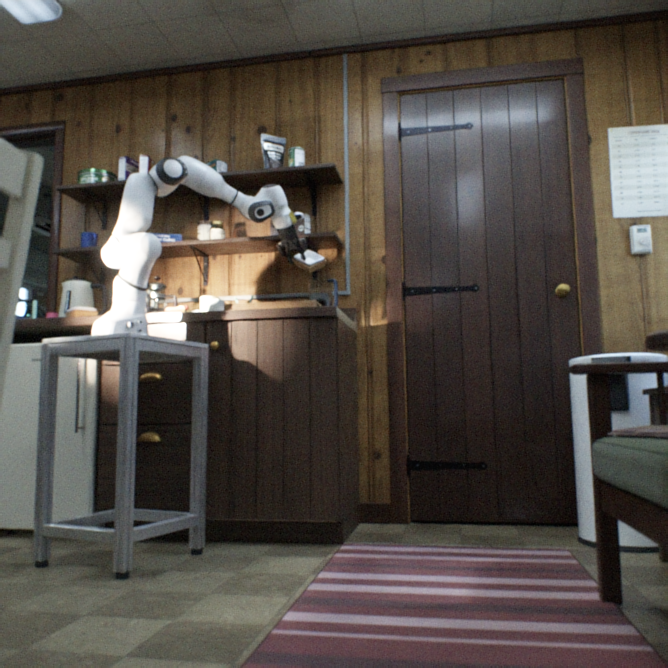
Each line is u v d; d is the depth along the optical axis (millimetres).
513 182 2834
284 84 3098
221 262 3040
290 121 3068
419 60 2986
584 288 2700
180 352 2141
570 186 2786
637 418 2163
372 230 2922
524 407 2701
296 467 2305
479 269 2811
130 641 1326
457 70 2927
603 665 1153
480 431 2721
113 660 1221
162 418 2425
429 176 2908
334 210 2968
